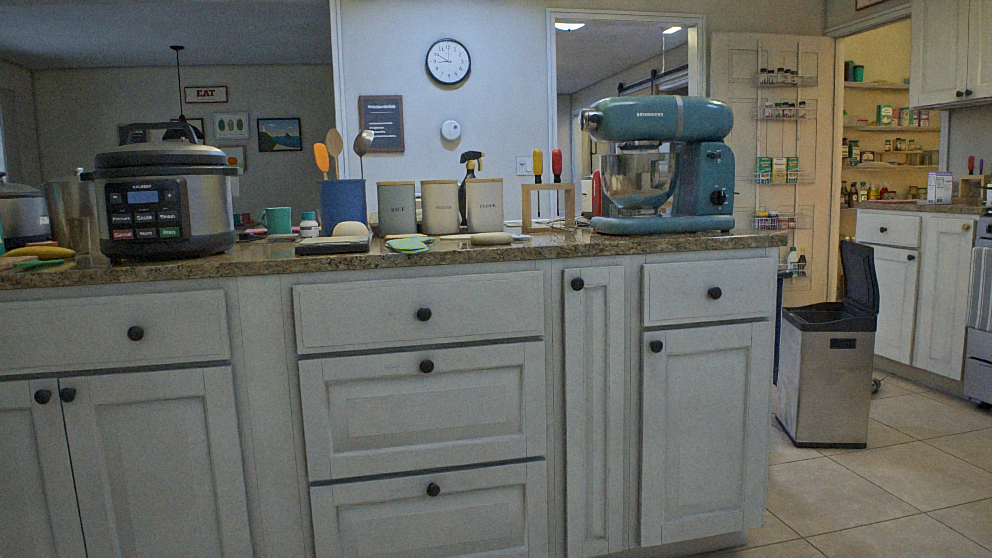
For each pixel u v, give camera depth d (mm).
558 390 1521
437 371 1432
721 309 1560
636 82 7439
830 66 4306
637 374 1560
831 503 1999
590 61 7186
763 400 1625
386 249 1477
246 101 6696
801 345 2377
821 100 4326
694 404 1584
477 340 1442
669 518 1625
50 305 1242
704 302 1547
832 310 2631
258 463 1395
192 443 1342
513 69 3954
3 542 1284
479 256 1430
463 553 1517
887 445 2410
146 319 1285
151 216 1322
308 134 6878
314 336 1362
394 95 3806
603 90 8507
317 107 6858
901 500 1988
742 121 4223
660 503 1603
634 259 1515
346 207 1773
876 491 2057
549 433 1532
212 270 1314
